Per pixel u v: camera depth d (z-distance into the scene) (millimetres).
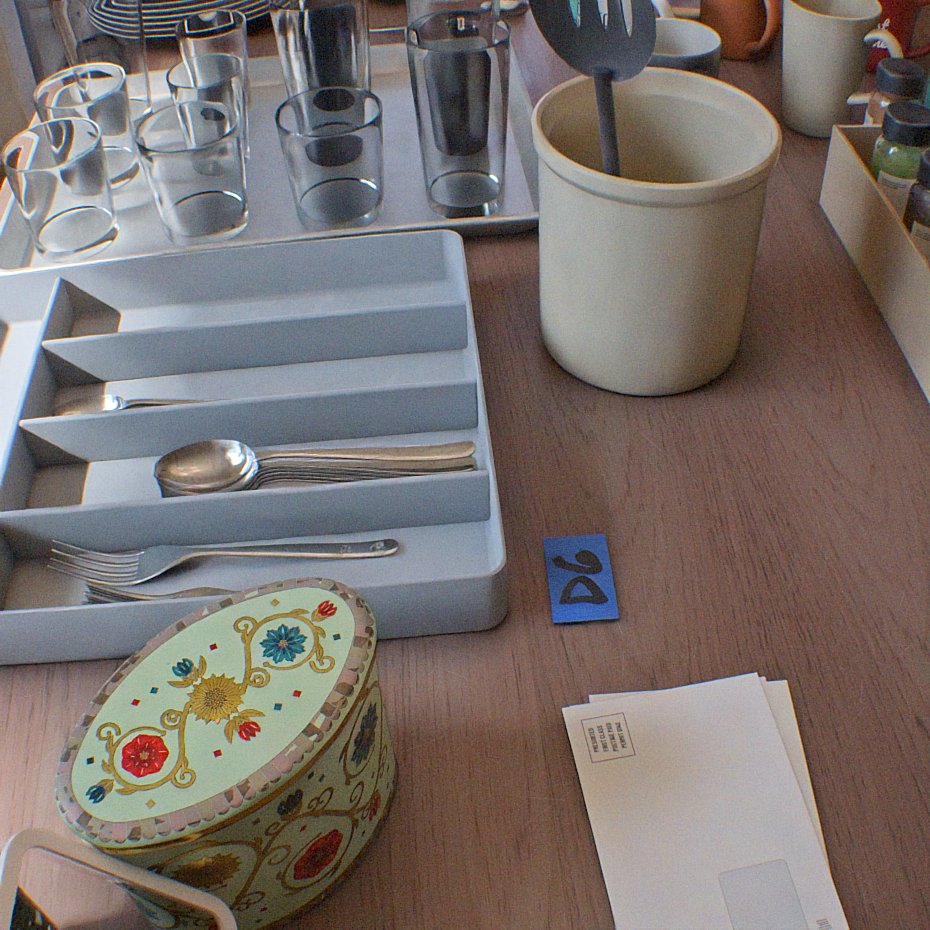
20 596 616
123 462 688
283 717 417
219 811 392
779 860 494
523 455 687
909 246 712
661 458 682
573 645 589
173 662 436
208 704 422
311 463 646
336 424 684
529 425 705
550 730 554
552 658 584
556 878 498
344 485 615
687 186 594
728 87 676
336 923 486
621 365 700
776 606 601
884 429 693
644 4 490
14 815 524
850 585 609
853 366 736
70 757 406
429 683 576
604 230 631
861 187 782
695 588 612
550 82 1027
